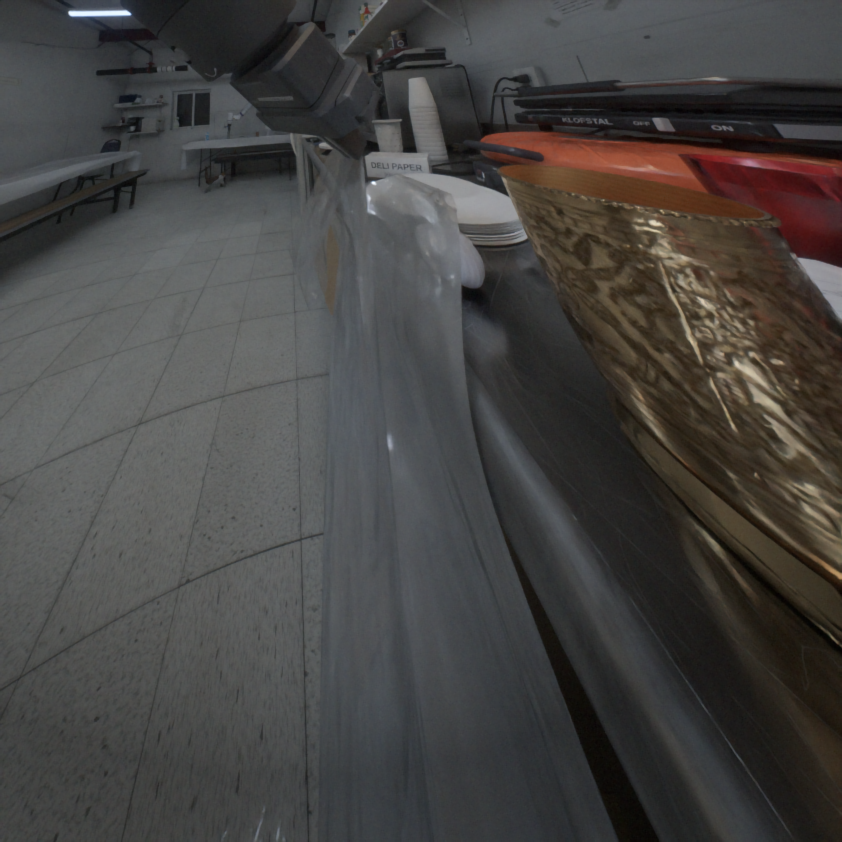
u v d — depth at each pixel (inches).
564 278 6.69
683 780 4.62
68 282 79.13
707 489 5.90
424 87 33.83
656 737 4.76
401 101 40.13
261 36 5.29
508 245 12.81
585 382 7.53
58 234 116.01
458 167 27.61
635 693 4.89
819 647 5.34
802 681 5.10
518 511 5.95
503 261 11.61
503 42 38.77
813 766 4.71
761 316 5.40
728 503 5.81
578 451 6.39
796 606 5.50
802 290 5.50
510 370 7.51
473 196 14.81
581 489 5.96
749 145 16.20
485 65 42.14
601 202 5.99
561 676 18.08
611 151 15.97
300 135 86.73
